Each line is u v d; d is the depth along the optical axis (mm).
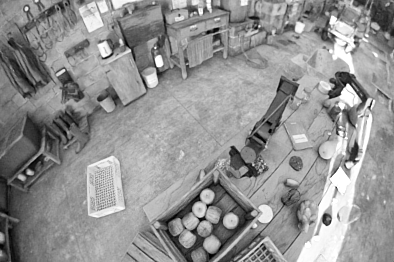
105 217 1403
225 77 2513
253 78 2455
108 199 1511
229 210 694
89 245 1221
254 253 570
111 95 2396
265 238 509
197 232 649
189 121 2040
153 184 1597
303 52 2967
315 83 1176
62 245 1186
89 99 2153
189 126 1994
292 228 610
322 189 688
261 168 799
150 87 2532
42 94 1539
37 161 1750
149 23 1822
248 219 627
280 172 780
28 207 1415
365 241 914
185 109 2168
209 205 717
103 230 1322
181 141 1877
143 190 1565
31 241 1142
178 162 1724
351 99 2056
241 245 605
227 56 2910
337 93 834
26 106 1437
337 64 1750
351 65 2706
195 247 619
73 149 1950
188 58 2229
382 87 2213
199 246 613
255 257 565
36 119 1647
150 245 1041
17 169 1318
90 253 1173
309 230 587
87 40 1615
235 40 2616
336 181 677
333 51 3075
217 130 1922
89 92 2088
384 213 988
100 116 2276
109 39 1668
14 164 1251
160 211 725
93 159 1827
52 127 1782
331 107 1006
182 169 1673
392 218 908
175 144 1860
